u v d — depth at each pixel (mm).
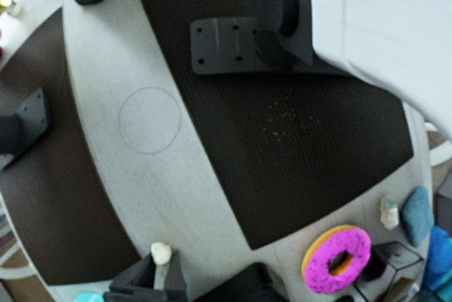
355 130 217
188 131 219
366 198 229
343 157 220
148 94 214
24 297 1164
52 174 222
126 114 216
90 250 235
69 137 217
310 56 87
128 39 205
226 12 200
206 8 200
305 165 222
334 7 55
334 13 57
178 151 221
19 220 232
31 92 208
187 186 226
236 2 199
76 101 214
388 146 219
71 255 237
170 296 153
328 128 217
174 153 222
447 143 211
